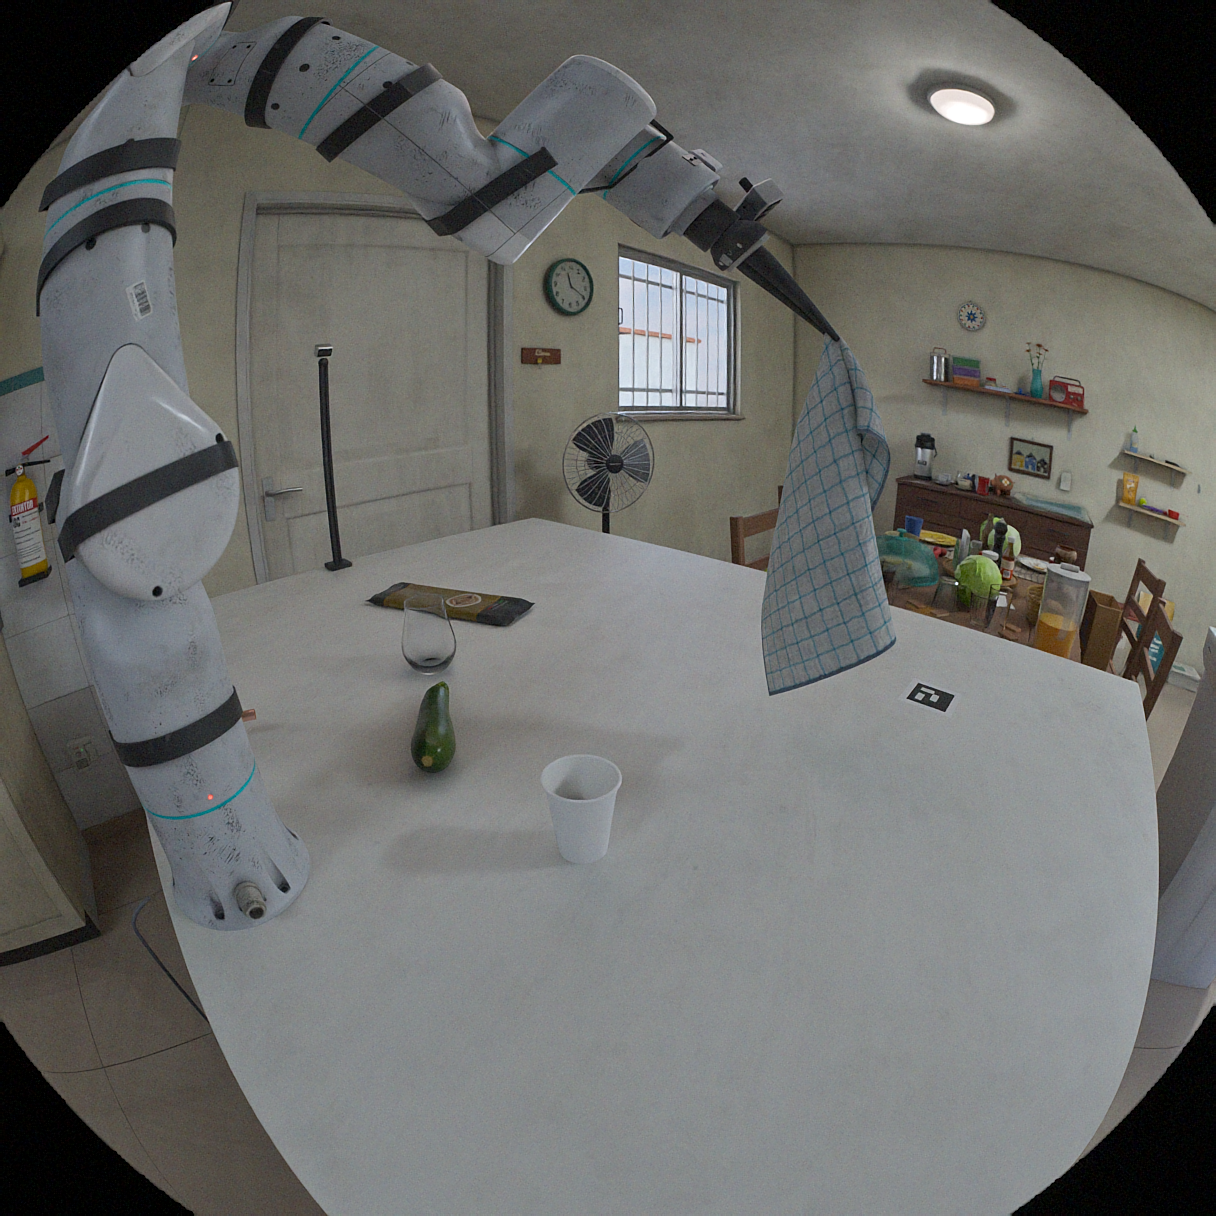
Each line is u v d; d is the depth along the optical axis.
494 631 1.016
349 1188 0.184
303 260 1.580
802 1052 0.303
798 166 2.160
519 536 1.659
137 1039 0.744
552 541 1.600
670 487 3.290
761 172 2.323
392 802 0.577
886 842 0.504
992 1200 0.114
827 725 0.719
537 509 2.623
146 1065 0.682
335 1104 0.249
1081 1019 0.243
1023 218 1.938
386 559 1.461
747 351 3.541
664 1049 0.319
